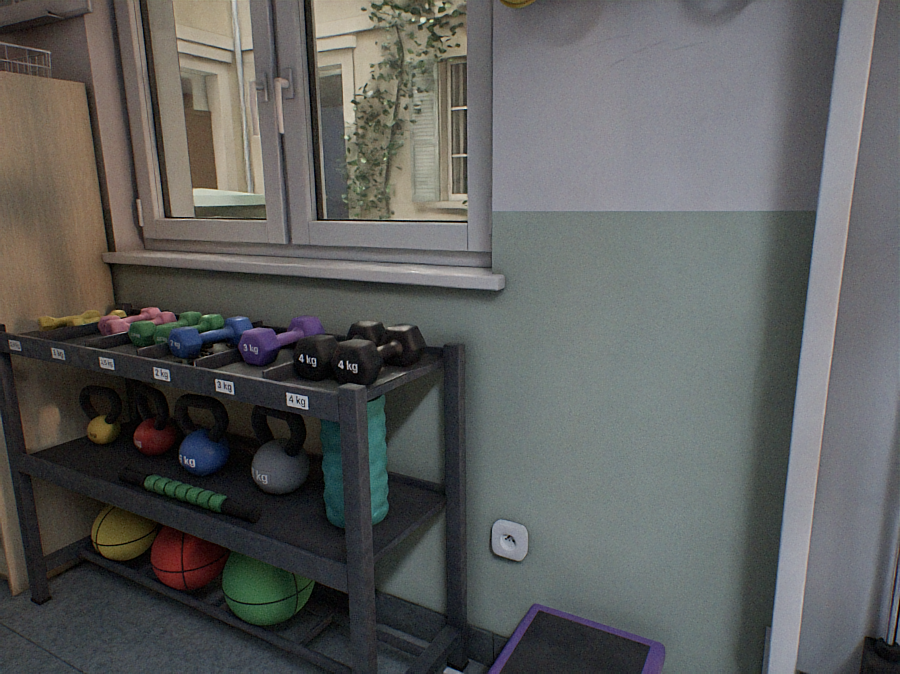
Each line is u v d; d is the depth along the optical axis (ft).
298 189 5.459
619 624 4.449
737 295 3.649
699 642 4.179
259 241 5.815
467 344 4.626
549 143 4.028
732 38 3.419
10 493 5.966
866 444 3.274
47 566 5.967
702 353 3.809
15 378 5.898
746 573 3.937
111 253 6.408
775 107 3.381
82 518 6.581
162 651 5.310
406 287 4.800
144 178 6.449
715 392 3.815
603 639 4.157
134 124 6.361
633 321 3.979
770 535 3.820
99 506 6.725
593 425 4.252
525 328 4.365
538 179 4.111
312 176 5.475
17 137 5.719
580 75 3.851
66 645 5.412
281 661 5.167
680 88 3.590
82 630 5.591
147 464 5.451
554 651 4.054
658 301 3.878
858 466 3.312
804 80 3.295
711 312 3.738
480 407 4.676
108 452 5.722
